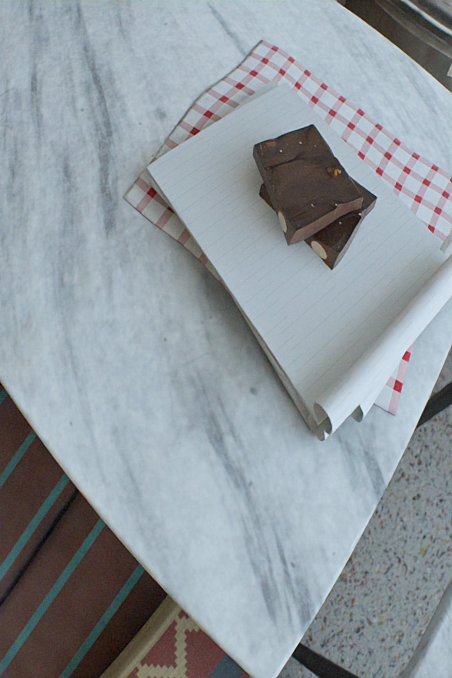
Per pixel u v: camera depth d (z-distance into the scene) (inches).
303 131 18.71
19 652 23.34
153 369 17.80
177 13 24.67
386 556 44.50
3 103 21.69
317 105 22.86
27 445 27.59
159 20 24.36
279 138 18.62
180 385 17.69
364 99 23.49
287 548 16.09
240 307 16.95
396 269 17.33
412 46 32.22
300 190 17.49
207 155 19.82
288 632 15.11
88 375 17.49
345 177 17.58
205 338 18.36
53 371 17.41
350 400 14.46
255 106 21.13
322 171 17.80
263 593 15.52
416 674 14.72
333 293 16.93
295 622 15.25
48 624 24.21
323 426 15.21
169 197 18.89
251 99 21.73
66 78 22.42
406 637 41.76
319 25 25.35
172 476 16.60
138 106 21.95
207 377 17.88
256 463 17.00
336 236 17.24
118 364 17.74
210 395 17.67
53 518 26.91
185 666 21.56
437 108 24.07
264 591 15.55
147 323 18.36
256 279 17.22
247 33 24.43
